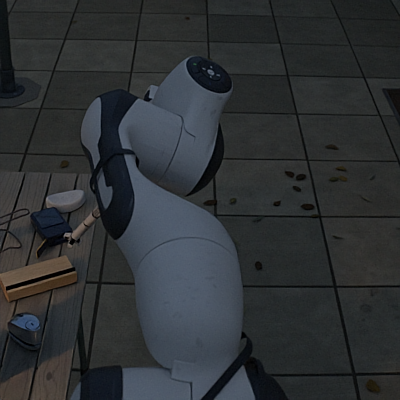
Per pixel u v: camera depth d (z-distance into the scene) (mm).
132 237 828
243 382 719
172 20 4748
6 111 3747
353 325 2512
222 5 4978
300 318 2545
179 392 701
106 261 2796
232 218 3029
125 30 4610
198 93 1017
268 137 3562
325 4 5025
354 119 3714
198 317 705
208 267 749
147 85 3996
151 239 803
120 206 839
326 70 4175
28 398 1350
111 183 871
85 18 4769
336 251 2850
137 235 822
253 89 3973
